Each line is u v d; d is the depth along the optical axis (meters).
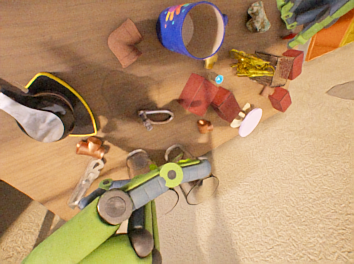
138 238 0.093
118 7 0.251
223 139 0.565
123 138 0.380
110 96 0.319
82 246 0.081
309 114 0.656
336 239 0.332
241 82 0.472
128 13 0.262
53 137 0.219
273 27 0.426
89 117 0.303
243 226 0.383
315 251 0.322
